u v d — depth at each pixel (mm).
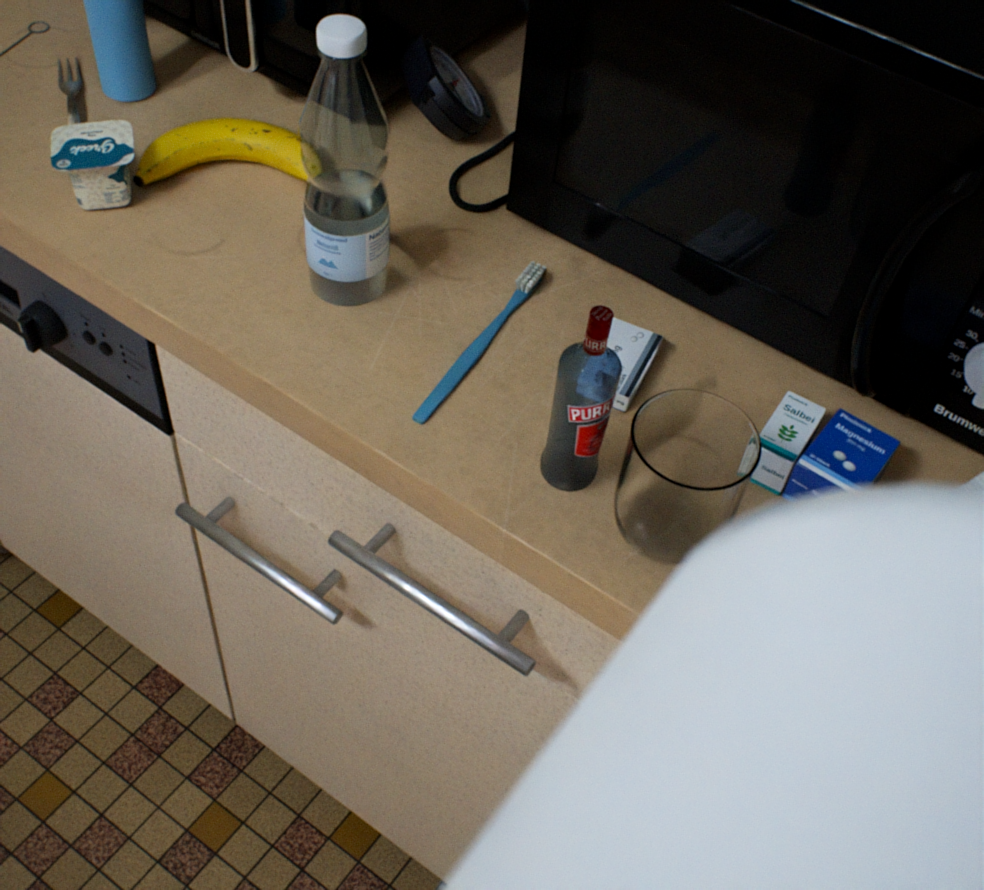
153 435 1071
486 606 892
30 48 1076
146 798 1542
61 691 1630
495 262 939
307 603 992
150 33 1109
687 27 755
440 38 1053
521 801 95
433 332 881
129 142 915
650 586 749
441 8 1030
